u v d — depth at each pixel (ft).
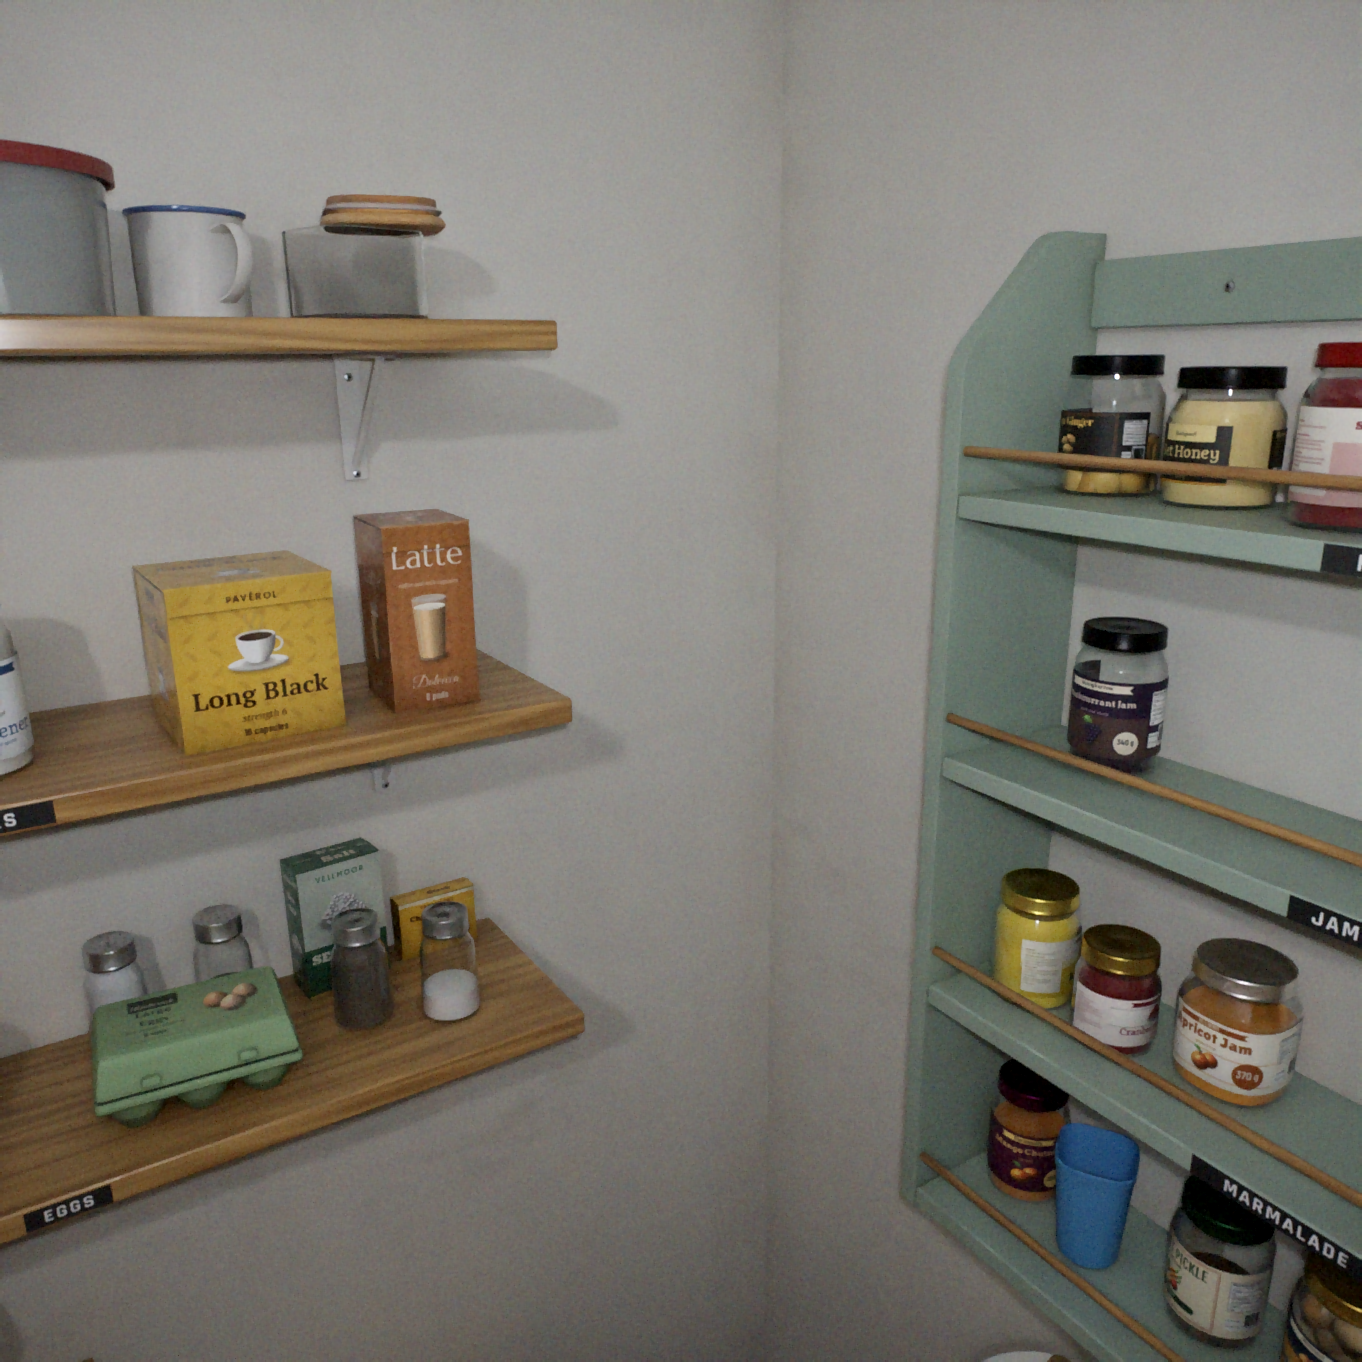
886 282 3.493
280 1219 3.735
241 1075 2.878
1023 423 2.808
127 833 3.177
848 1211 4.507
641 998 4.366
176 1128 2.827
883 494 3.660
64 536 2.916
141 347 2.278
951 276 3.268
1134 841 2.467
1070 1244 3.015
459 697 2.986
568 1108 4.297
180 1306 3.612
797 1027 4.605
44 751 2.657
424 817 3.672
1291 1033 2.569
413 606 2.864
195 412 3.015
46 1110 2.901
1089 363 2.622
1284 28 2.384
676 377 3.795
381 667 2.975
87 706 3.003
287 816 3.420
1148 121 2.677
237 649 2.625
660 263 3.661
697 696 4.165
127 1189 2.680
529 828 3.902
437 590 2.885
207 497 3.082
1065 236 2.733
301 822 3.448
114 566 2.997
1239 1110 2.601
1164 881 2.985
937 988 3.115
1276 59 2.408
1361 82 2.276
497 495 3.544
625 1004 4.329
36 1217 2.577
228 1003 2.961
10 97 2.640
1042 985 2.969
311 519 3.248
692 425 3.874
